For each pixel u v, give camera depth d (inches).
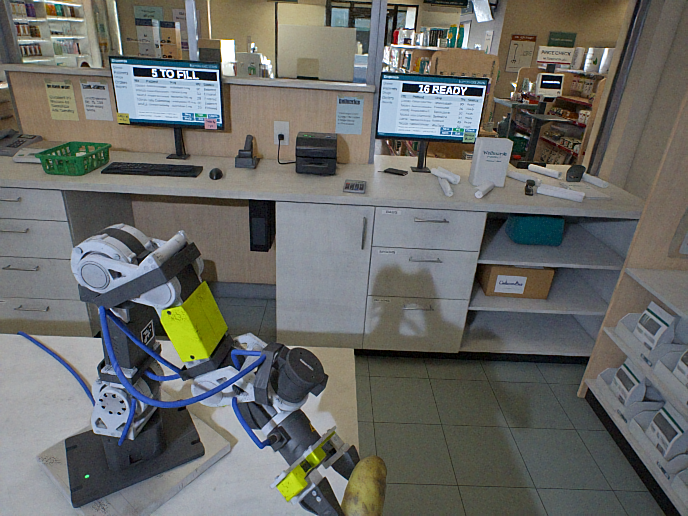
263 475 27.19
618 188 91.96
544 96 138.42
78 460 26.21
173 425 28.93
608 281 93.50
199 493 25.90
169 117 89.03
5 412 30.46
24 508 24.52
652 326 72.80
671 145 67.01
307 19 520.95
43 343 37.25
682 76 82.20
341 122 94.67
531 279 91.24
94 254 20.66
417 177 90.98
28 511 24.39
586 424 81.41
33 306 86.46
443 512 64.44
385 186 83.95
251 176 84.99
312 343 90.57
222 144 96.53
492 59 161.11
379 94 87.51
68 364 35.12
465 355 95.94
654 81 87.98
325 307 86.98
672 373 65.80
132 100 87.62
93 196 87.15
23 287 84.68
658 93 88.12
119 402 23.77
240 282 113.25
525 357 96.26
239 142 96.38
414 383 88.75
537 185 90.01
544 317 104.88
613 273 91.99
